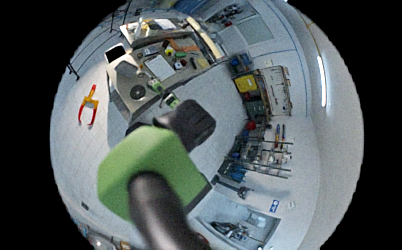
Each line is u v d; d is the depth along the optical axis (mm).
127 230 764
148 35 392
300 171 1383
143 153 106
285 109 2667
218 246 1090
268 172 1978
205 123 197
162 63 664
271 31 911
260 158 2216
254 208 1517
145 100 639
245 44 1827
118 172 81
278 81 2197
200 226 1710
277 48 1320
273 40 1153
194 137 189
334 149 471
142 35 357
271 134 2773
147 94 641
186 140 174
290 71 1615
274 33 909
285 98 2423
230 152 2899
